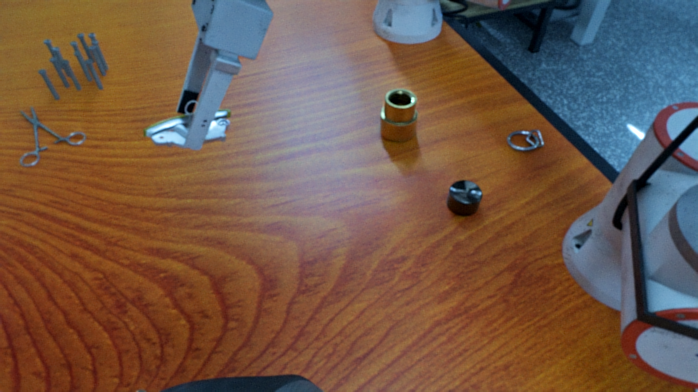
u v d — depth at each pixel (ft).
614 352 1.706
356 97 2.734
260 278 1.916
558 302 1.842
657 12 8.689
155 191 2.239
